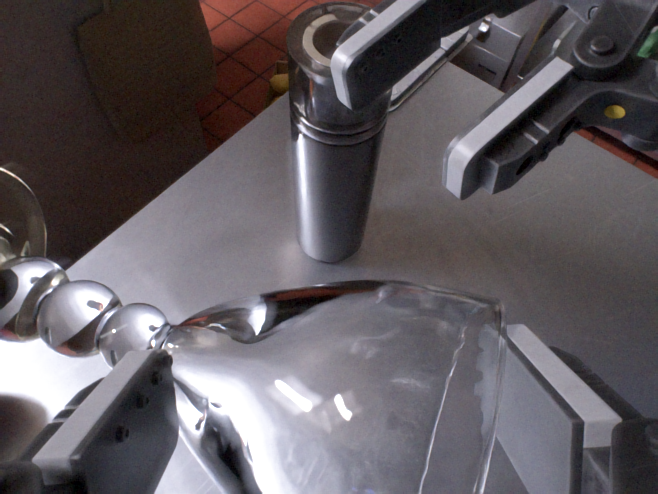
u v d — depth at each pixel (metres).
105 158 1.300
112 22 1.020
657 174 1.750
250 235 0.539
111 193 1.395
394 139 0.611
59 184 1.230
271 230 0.543
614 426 0.066
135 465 0.083
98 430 0.072
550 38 1.773
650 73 0.121
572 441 0.067
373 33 0.137
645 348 0.494
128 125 1.197
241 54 1.962
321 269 0.522
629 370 0.482
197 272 0.515
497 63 1.736
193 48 1.215
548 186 0.585
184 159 1.564
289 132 0.610
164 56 1.160
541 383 0.076
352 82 0.141
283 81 1.738
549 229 0.557
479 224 0.557
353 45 0.137
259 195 0.564
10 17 0.912
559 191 0.583
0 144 1.044
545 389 0.074
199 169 0.578
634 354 0.490
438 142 0.612
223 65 1.929
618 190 0.587
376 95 0.154
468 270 0.528
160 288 0.505
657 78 0.116
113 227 1.487
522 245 0.546
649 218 0.569
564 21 1.821
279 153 0.594
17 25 0.930
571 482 0.068
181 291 0.505
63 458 0.066
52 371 0.462
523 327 0.097
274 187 0.570
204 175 0.575
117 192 1.411
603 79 0.122
